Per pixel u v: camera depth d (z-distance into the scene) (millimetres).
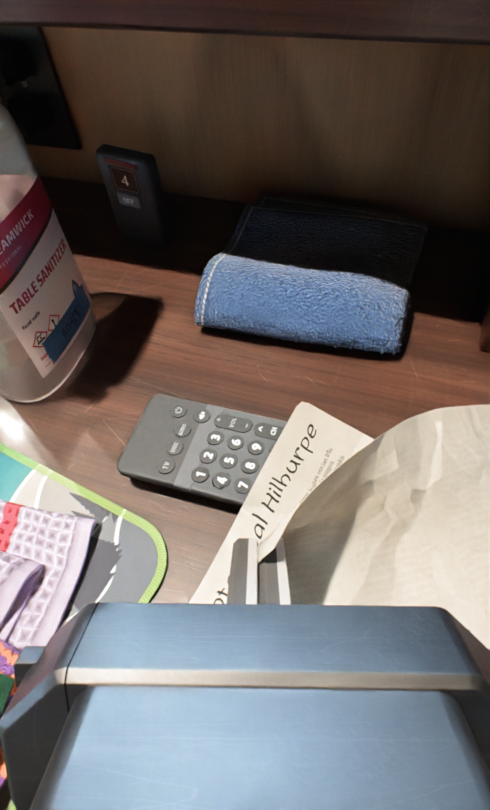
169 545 284
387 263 377
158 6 240
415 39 218
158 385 352
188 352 368
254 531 269
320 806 85
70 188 511
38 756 115
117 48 403
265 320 351
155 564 275
